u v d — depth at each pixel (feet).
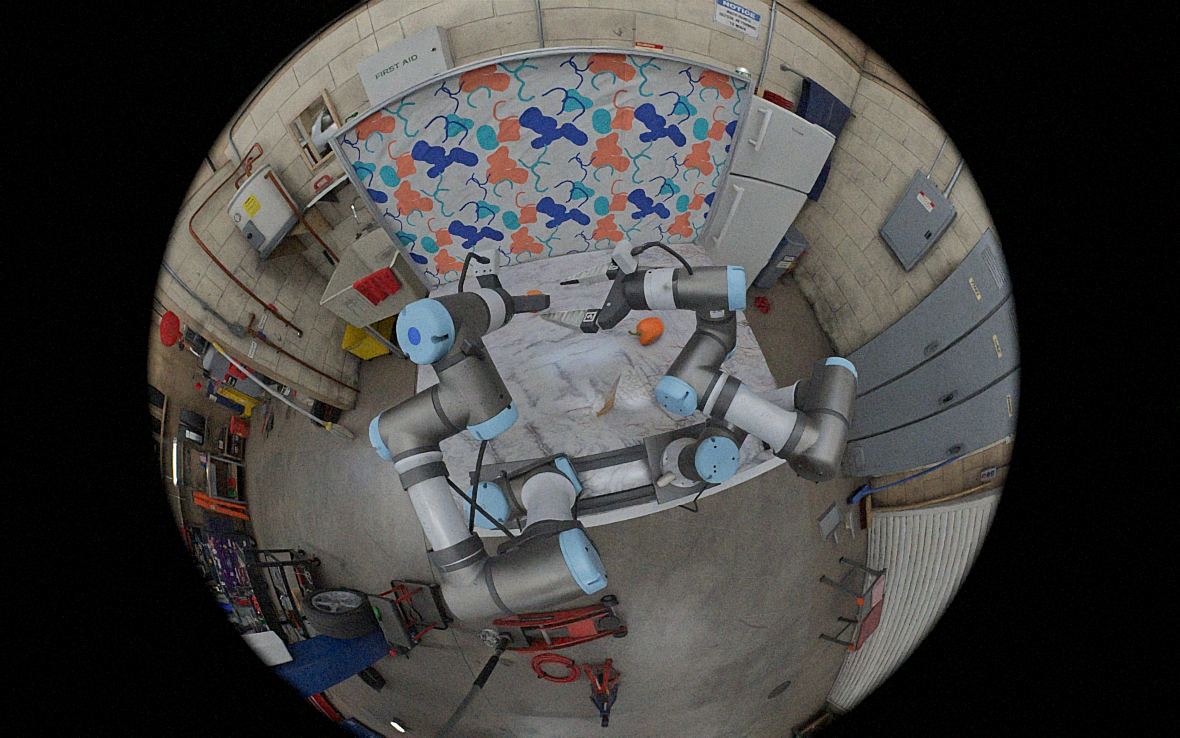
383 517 3.841
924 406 1.479
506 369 2.464
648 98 1.244
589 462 1.998
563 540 0.666
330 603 1.730
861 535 2.841
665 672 2.322
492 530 1.879
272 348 2.320
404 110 0.876
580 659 2.657
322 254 3.303
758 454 2.019
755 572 3.190
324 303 2.685
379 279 2.762
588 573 0.569
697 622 2.883
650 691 2.047
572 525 0.765
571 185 2.137
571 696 2.077
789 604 2.613
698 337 1.090
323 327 3.933
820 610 2.209
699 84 1.028
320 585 2.574
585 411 2.276
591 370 2.426
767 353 5.025
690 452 1.483
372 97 1.014
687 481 1.659
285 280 2.541
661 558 3.577
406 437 0.718
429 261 2.572
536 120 1.393
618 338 2.549
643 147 1.764
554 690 2.178
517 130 1.446
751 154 1.817
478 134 1.383
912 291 1.896
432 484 0.708
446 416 0.754
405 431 0.724
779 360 4.944
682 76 0.975
